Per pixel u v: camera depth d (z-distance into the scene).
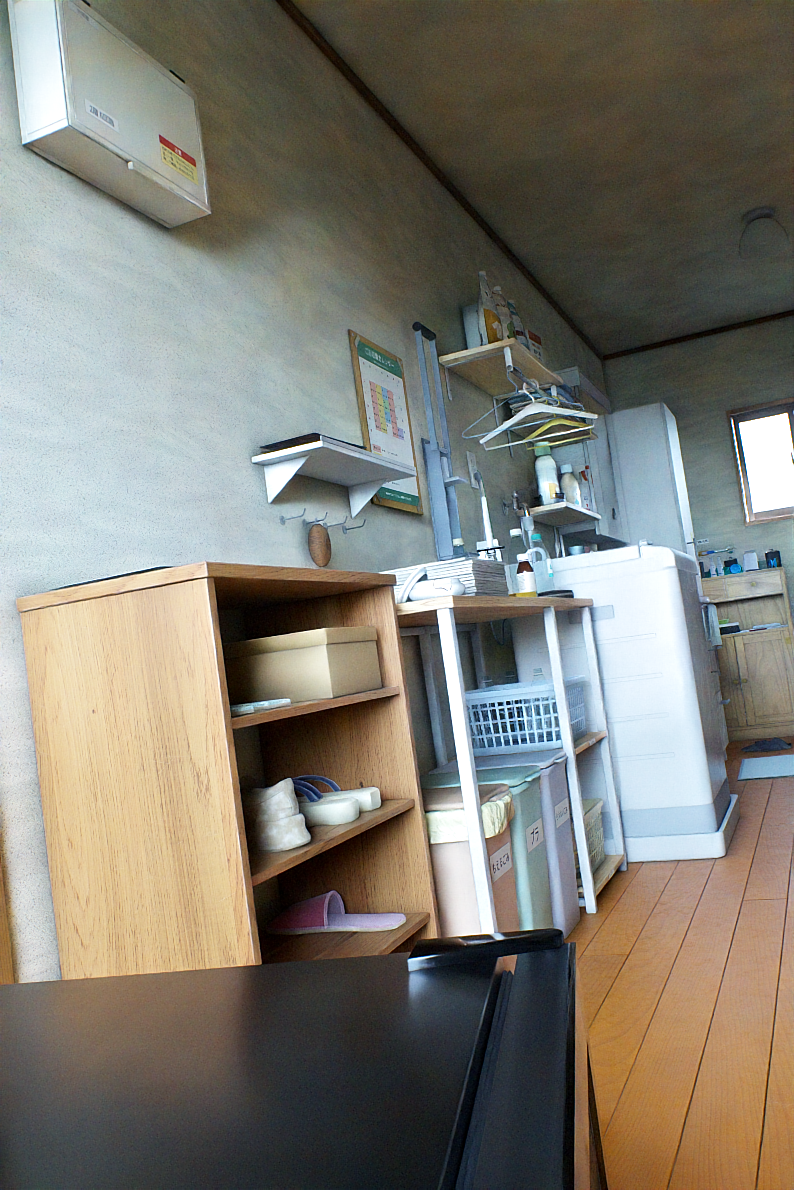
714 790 3.028
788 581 5.778
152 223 1.821
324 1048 0.494
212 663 1.246
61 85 1.491
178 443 1.793
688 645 2.991
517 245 4.303
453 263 3.562
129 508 1.634
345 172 2.737
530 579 2.557
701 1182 1.228
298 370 2.284
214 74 2.126
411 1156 0.374
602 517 4.449
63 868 1.337
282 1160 0.384
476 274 3.825
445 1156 0.371
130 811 1.294
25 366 1.457
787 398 5.776
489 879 1.818
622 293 5.098
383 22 2.668
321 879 1.835
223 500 1.904
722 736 4.609
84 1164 0.402
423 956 0.600
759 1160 1.262
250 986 0.611
